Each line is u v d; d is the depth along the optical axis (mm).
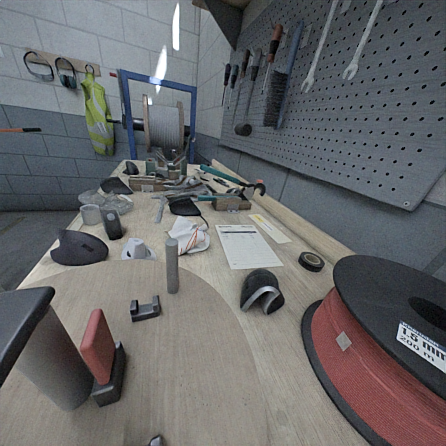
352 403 206
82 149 1916
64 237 330
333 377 225
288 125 607
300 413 203
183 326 229
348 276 239
